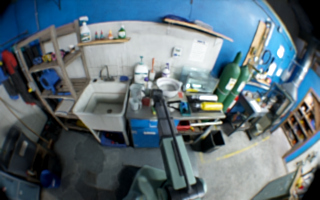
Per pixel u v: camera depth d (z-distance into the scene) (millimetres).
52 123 1437
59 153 1103
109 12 701
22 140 468
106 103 1367
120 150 1419
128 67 1175
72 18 634
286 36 561
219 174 1208
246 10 587
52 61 685
